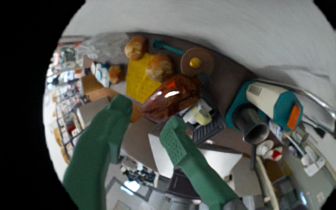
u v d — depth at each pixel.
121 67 0.269
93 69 0.263
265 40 0.070
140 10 0.068
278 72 0.122
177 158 0.058
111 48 0.235
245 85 0.245
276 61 0.095
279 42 0.054
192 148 0.069
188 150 0.059
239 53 0.164
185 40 0.234
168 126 0.075
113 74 0.239
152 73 0.216
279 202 1.166
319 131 0.079
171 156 0.064
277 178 0.890
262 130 0.212
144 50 0.229
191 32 0.156
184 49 0.238
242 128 0.235
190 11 0.074
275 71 0.128
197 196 0.302
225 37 0.123
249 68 0.226
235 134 0.337
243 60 0.193
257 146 0.353
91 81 0.799
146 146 0.918
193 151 0.062
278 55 0.078
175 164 0.059
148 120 1.327
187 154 0.057
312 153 0.061
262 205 0.507
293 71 0.078
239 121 0.253
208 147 0.422
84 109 0.681
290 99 0.101
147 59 0.258
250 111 0.238
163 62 0.212
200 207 1.133
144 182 0.872
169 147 0.068
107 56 0.253
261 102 0.165
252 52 0.124
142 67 0.270
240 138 0.342
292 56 0.055
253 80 0.200
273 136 0.321
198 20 0.096
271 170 1.133
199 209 1.081
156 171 0.709
